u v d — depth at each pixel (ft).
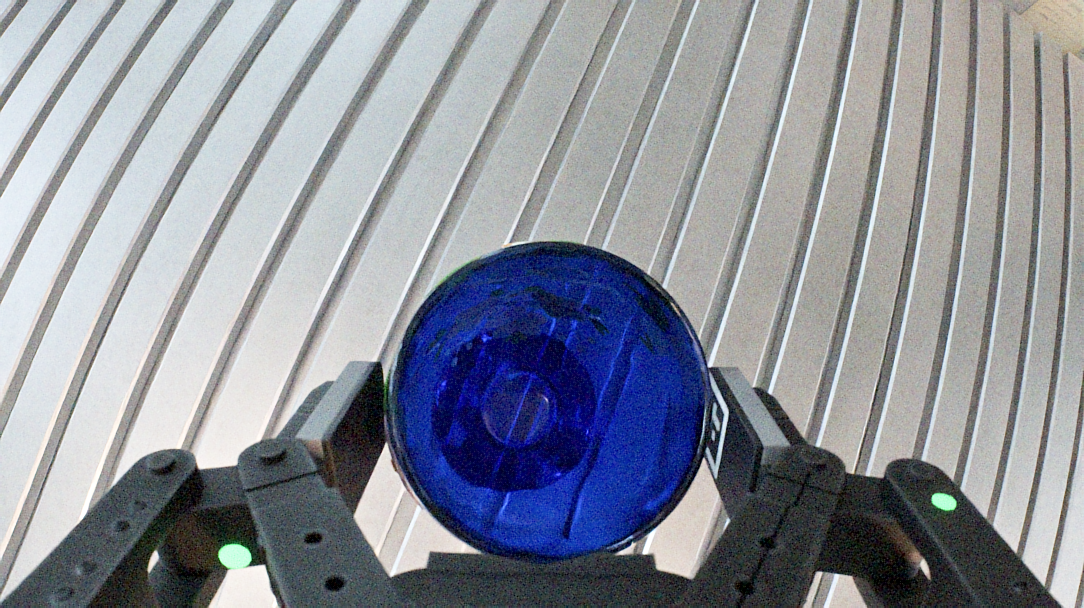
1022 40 1.239
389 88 0.959
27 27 0.888
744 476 0.357
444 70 1.004
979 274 1.053
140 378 0.813
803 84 1.081
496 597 0.228
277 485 0.283
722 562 0.222
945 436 0.967
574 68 1.014
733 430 0.384
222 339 0.835
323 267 0.881
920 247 1.042
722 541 0.234
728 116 1.038
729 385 0.415
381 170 0.926
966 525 0.255
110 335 0.807
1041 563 0.943
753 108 1.050
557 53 1.016
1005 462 0.988
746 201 1.049
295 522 0.235
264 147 0.947
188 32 0.931
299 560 0.214
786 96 1.074
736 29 1.134
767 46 1.088
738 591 0.214
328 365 0.851
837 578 0.886
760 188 1.028
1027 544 0.950
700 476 0.892
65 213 0.833
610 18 1.095
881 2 1.171
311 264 0.879
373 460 0.424
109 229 0.840
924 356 0.994
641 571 0.246
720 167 1.012
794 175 1.032
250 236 0.874
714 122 1.064
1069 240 1.127
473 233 0.925
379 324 0.875
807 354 0.961
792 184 1.027
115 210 0.848
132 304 0.823
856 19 1.151
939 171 1.090
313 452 0.335
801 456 0.314
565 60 1.015
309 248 0.884
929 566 0.248
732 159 1.019
